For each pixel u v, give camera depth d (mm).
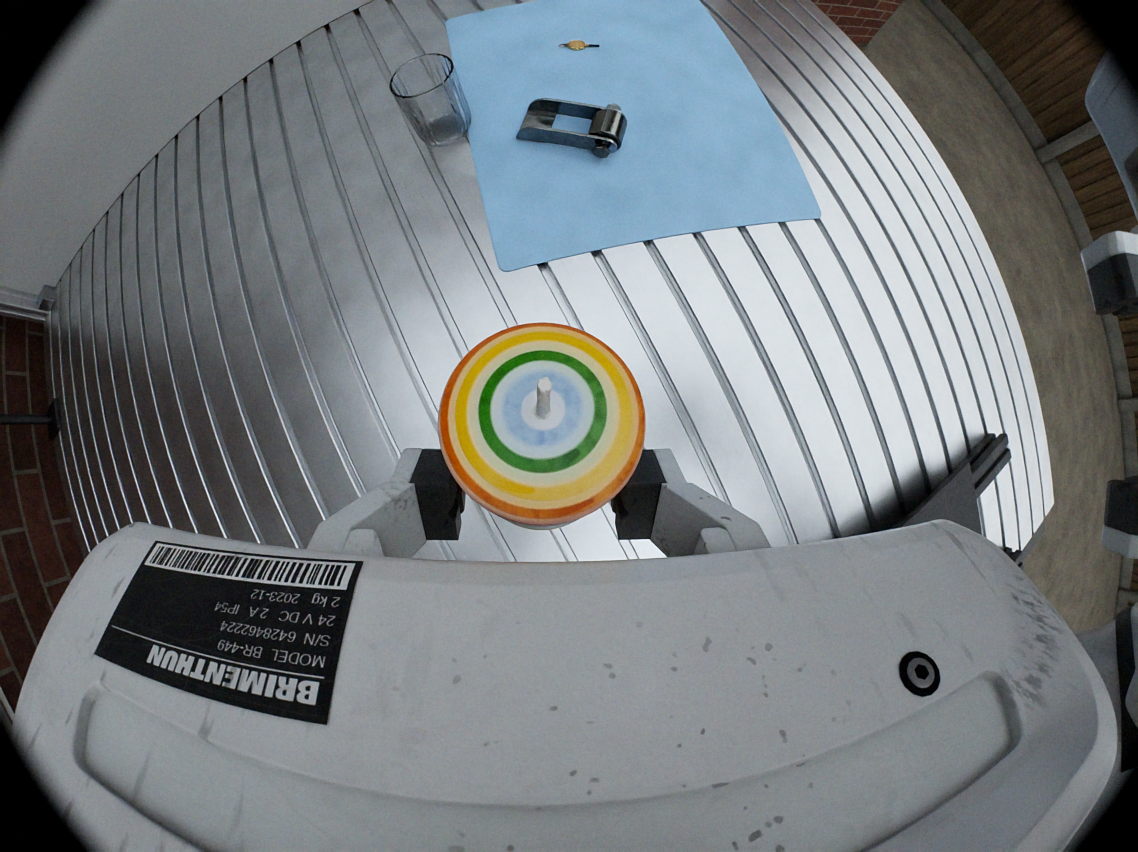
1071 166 1114
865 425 426
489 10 402
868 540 69
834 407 426
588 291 412
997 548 60
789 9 425
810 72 425
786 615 55
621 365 85
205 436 392
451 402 80
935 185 435
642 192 412
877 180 429
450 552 419
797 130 423
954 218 436
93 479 377
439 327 406
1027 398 446
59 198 247
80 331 374
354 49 396
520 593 58
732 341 418
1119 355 1312
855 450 426
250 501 396
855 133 427
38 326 380
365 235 401
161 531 56
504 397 79
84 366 379
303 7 332
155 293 385
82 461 375
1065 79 716
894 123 432
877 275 437
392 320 415
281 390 398
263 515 397
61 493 399
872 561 63
